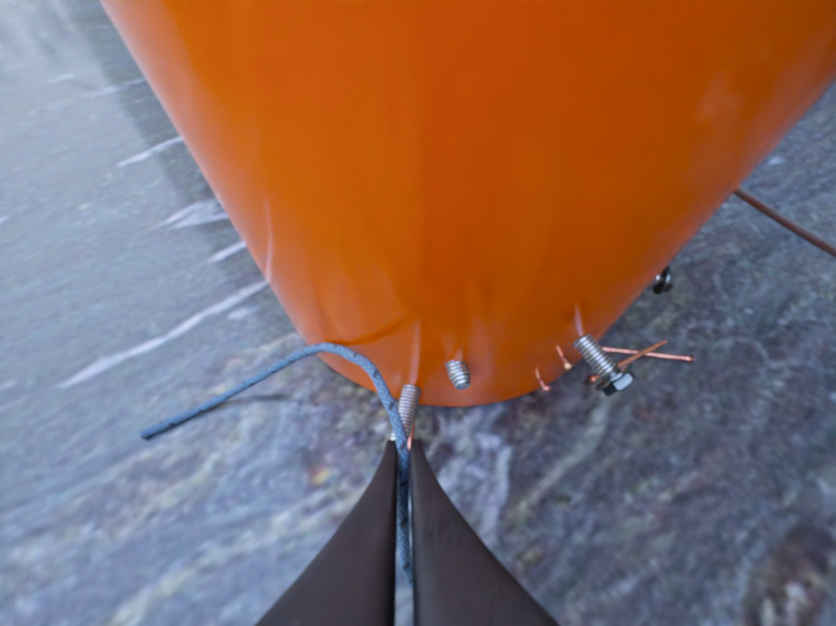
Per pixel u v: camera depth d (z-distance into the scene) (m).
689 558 0.180
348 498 0.190
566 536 0.184
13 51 0.401
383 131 0.082
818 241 0.170
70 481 0.190
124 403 0.211
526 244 0.106
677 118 0.080
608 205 0.098
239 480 0.192
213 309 0.244
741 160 0.103
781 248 0.285
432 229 0.102
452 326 0.141
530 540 0.182
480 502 0.190
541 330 0.148
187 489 0.190
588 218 0.100
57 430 0.203
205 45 0.080
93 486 0.189
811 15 0.070
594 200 0.095
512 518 0.187
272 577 0.172
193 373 0.221
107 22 0.439
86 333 0.233
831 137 0.361
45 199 0.290
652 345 0.233
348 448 0.202
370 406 0.214
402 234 0.106
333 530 0.182
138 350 0.228
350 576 0.090
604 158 0.085
